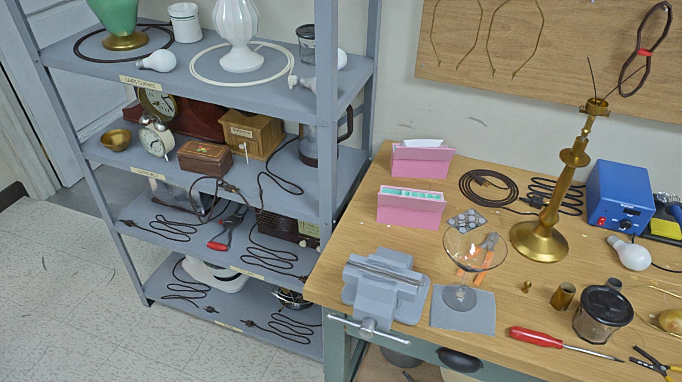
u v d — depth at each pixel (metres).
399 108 1.346
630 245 1.016
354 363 1.589
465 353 0.906
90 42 1.313
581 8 0.994
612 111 1.102
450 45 1.147
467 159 1.339
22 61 2.153
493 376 0.979
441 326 0.906
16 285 2.069
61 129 2.439
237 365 1.789
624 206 1.062
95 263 2.174
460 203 1.190
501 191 1.229
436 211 1.058
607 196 1.073
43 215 2.421
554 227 1.126
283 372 1.769
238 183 1.334
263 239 1.627
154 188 1.710
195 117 1.448
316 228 1.525
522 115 1.222
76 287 2.065
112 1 1.180
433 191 1.119
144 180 2.656
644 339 0.891
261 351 1.836
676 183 1.183
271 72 1.182
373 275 0.845
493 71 1.103
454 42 1.139
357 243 1.076
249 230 1.661
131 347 1.842
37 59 1.249
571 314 0.933
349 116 1.294
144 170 1.387
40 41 2.216
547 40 1.058
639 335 0.898
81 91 2.500
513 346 0.876
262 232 1.636
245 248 1.593
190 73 1.171
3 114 2.183
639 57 1.011
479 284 0.982
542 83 1.122
